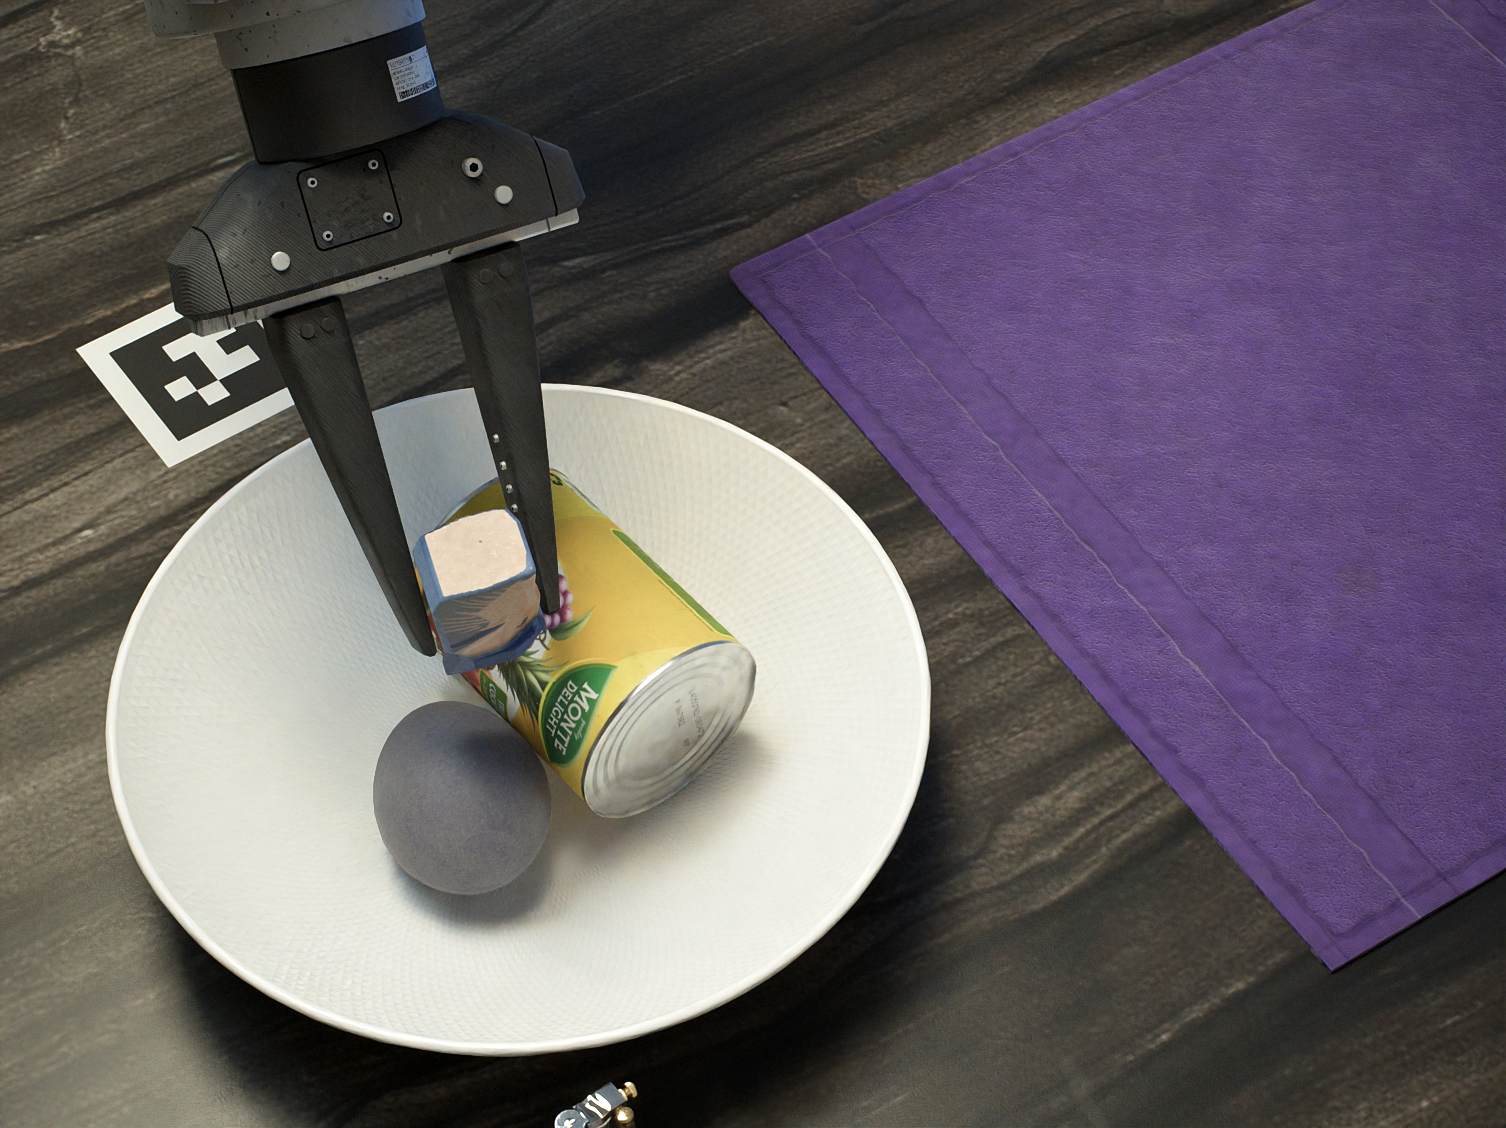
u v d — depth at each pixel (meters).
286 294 0.923
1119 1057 1.035
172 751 1.051
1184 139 1.305
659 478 1.129
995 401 1.213
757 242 1.270
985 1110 1.022
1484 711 1.121
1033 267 1.258
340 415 0.943
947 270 1.257
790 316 1.241
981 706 1.124
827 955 1.059
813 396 1.217
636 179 1.292
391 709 1.099
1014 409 1.210
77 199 1.283
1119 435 1.202
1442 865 1.080
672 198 1.285
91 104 1.319
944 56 1.340
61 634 1.143
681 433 1.126
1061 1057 1.035
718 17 1.355
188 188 1.287
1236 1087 1.028
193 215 1.278
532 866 1.061
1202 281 1.254
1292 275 1.256
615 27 1.350
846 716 1.069
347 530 1.119
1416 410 1.211
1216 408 1.211
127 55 1.338
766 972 0.978
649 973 1.010
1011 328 1.237
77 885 1.075
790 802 1.059
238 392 1.217
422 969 1.017
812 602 1.097
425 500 1.129
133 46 1.341
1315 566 1.162
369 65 0.911
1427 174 1.292
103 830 1.089
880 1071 1.031
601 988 1.006
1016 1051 1.036
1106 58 1.339
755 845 1.051
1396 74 1.330
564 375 1.224
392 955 1.021
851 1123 1.019
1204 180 1.290
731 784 1.074
